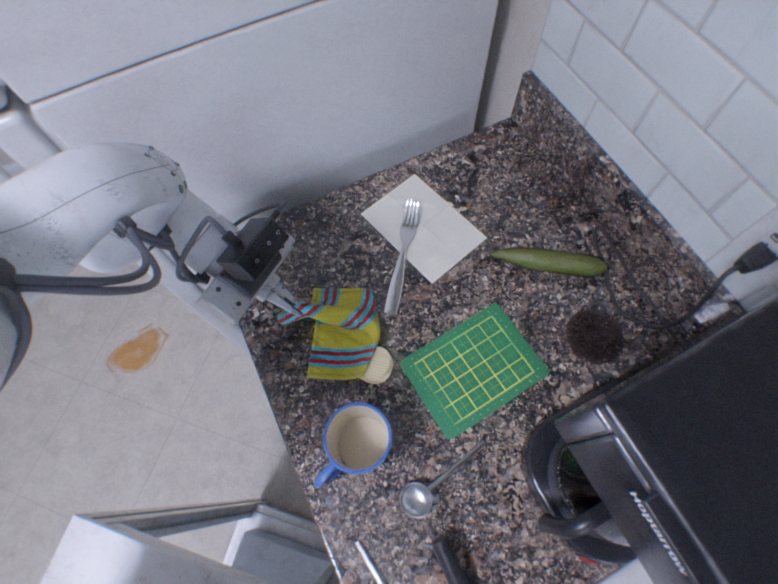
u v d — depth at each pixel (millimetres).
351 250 730
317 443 609
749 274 539
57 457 1474
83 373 1592
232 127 643
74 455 1476
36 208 317
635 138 615
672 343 652
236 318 527
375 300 693
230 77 576
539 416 616
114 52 484
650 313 672
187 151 641
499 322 670
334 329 671
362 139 793
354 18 586
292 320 623
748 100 453
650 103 568
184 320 1666
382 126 788
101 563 576
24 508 1410
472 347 655
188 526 875
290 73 612
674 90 526
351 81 673
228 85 584
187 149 638
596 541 520
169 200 414
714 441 287
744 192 501
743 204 508
